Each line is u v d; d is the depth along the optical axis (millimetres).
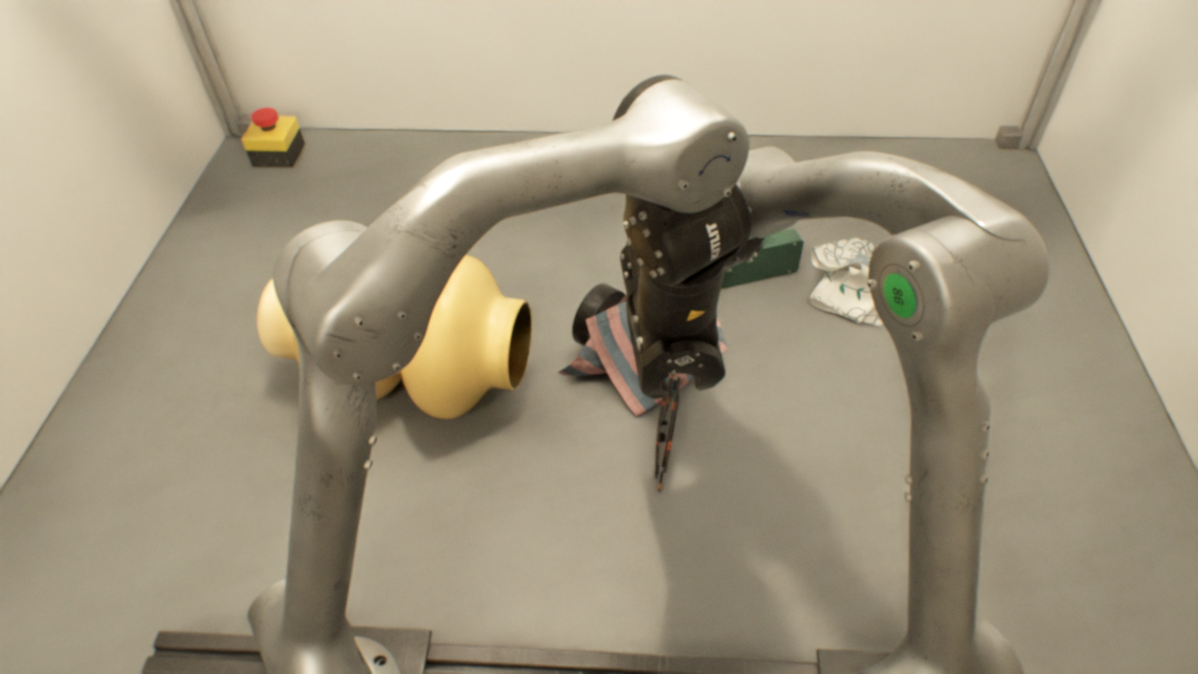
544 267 1184
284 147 1327
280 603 654
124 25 1145
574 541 891
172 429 1003
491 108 1384
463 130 1509
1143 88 1058
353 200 1296
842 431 981
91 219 1089
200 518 920
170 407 1026
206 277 1184
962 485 515
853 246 1150
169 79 1254
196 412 1020
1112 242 1119
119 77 1138
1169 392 988
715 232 562
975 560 552
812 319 1104
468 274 913
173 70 1264
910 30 1244
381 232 428
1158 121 1025
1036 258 446
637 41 1282
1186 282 962
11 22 946
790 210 576
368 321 428
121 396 1040
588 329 1018
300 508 538
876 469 945
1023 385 1022
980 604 835
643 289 646
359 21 1284
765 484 934
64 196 1038
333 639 627
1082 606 832
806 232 1223
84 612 849
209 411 1021
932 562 552
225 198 1306
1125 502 910
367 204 1289
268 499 934
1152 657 796
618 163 487
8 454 960
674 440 977
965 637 583
